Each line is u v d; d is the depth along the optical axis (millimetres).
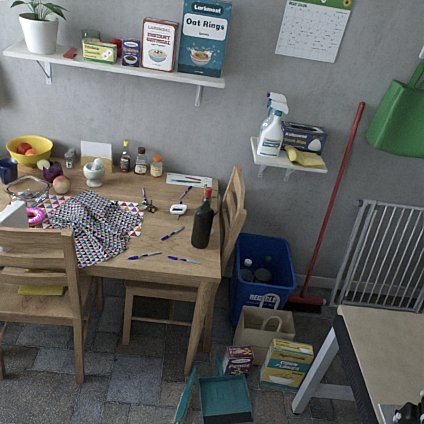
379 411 1178
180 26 1705
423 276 2604
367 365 1305
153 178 2050
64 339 2052
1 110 1935
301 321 2391
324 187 2194
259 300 2121
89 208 1754
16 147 1965
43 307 1652
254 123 1970
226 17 1561
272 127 1766
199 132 2000
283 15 1677
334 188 2086
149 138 2022
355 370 1285
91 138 2023
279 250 2404
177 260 1578
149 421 1783
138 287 1821
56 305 1670
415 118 1857
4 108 1929
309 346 1892
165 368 2005
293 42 1734
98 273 1574
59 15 1525
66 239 1325
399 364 1327
